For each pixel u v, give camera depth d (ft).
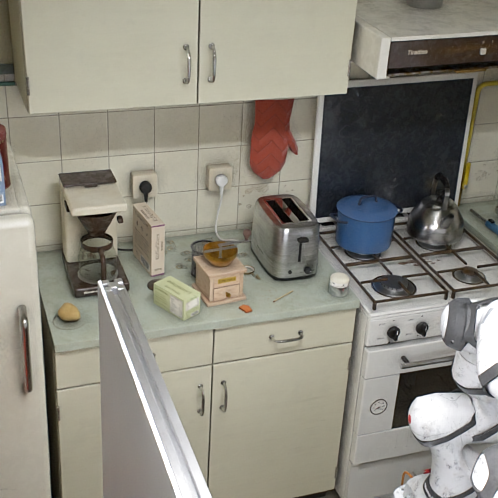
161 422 4.554
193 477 4.233
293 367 9.614
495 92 10.922
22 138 9.281
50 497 9.187
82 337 8.580
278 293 9.445
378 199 10.381
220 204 10.201
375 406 9.885
